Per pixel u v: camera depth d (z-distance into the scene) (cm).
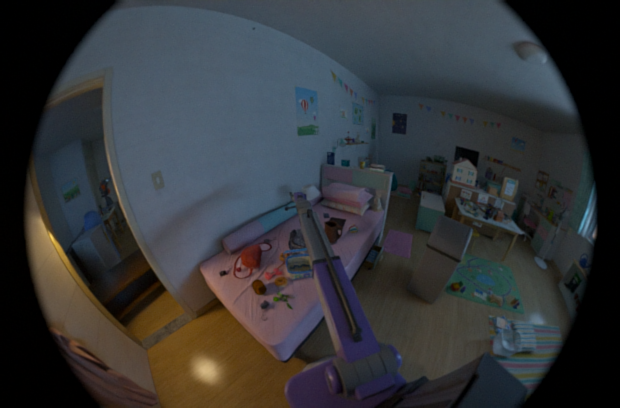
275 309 84.7
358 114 294.9
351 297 41.7
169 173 86.0
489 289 111.4
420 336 97.7
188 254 109.9
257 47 99.7
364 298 145.9
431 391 13.4
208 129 100.2
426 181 379.8
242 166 135.2
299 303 88.9
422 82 214.6
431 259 117.5
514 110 124.4
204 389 60.1
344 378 23.5
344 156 285.7
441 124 311.4
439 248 109.5
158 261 88.2
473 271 143.8
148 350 69.9
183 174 95.0
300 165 197.5
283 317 80.1
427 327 103.3
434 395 11.8
